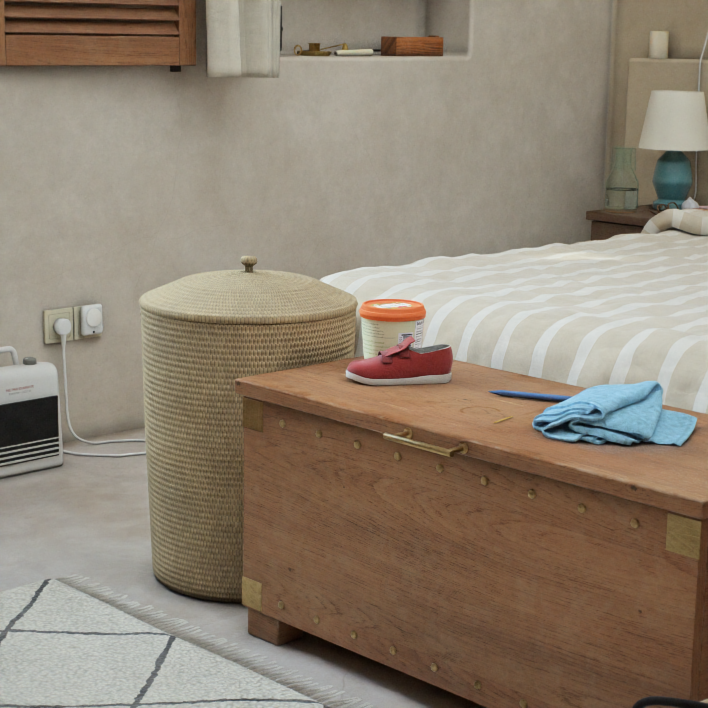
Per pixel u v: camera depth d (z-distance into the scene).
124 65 3.812
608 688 2.138
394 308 2.660
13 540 3.182
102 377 3.987
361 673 2.552
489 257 3.459
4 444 3.597
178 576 2.878
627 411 2.272
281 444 2.573
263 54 3.899
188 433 2.792
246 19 3.901
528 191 5.035
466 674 2.332
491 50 4.809
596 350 2.638
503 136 4.909
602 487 2.087
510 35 4.858
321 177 4.402
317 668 2.569
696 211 3.985
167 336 2.782
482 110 4.823
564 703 2.199
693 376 2.498
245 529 2.670
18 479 3.610
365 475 2.436
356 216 4.520
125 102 3.905
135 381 4.062
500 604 2.264
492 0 4.777
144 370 2.878
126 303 4.003
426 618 2.378
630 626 2.097
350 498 2.468
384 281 3.086
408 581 2.396
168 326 2.774
